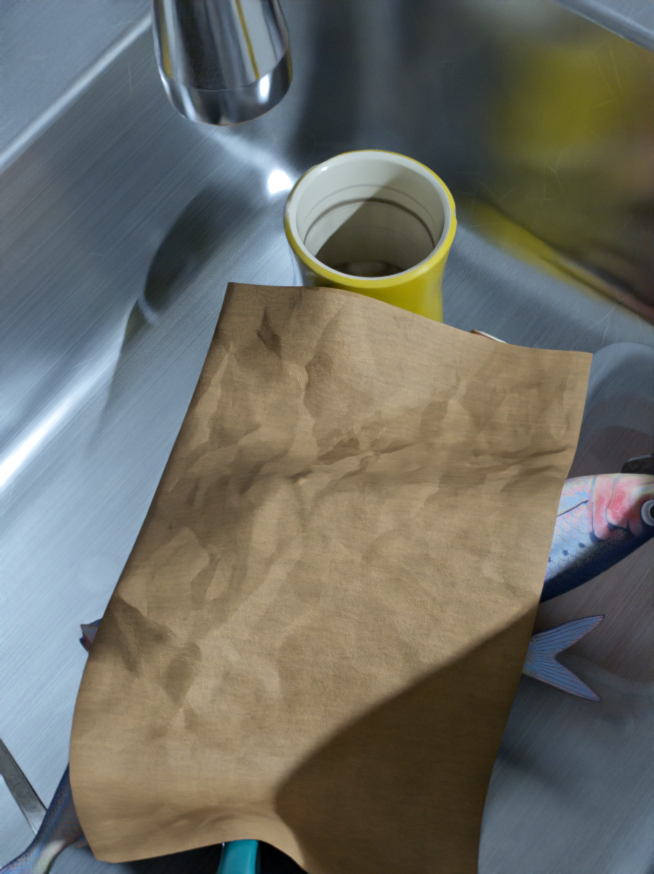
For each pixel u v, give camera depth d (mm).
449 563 862
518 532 865
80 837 869
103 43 887
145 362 1022
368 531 867
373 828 878
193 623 859
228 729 858
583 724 921
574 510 874
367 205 1005
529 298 1045
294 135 1068
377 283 938
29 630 945
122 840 799
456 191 1061
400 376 943
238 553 871
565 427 928
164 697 850
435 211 976
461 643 867
